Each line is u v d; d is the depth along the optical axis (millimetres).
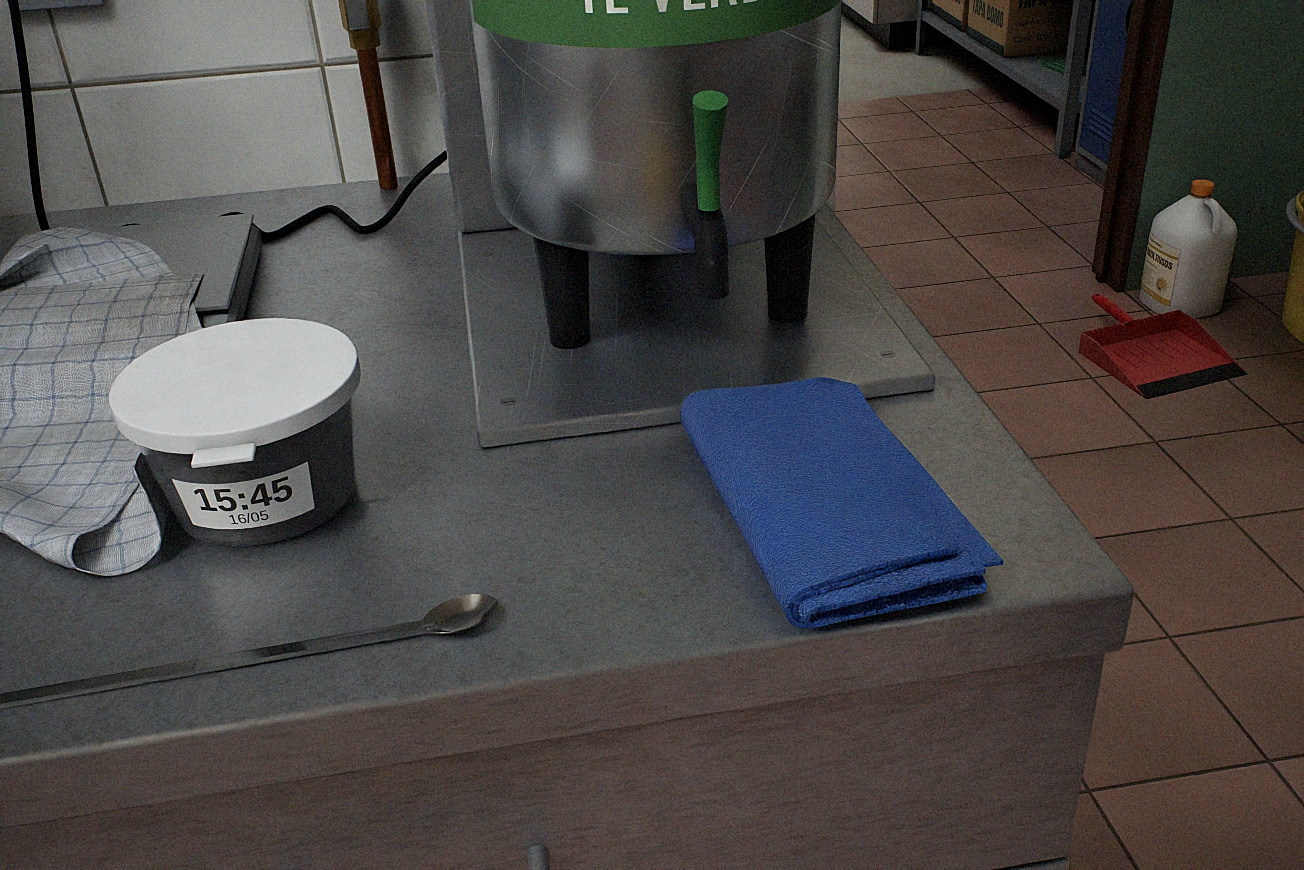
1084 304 2810
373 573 613
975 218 3261
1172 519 2112
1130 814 1588
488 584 602
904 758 624
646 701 562
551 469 686
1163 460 2264
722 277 658
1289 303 2641
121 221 1035
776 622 568
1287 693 1757
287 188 1086
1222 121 2677
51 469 705
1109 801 1607
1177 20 2543
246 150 1072
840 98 4192
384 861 598
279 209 1043
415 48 1053
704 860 637
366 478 687
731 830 629
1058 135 3586
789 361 753
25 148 1041
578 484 672
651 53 642
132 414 600
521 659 555
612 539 628
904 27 4636
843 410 693
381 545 633
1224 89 2640
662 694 561
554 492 666
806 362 751
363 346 823
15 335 794
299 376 626
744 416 675
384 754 551
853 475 619
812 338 777
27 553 641
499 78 694
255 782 547
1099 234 2894
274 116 1062
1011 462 671
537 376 751
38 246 863
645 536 629
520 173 713
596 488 668
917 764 628
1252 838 1550
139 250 898
